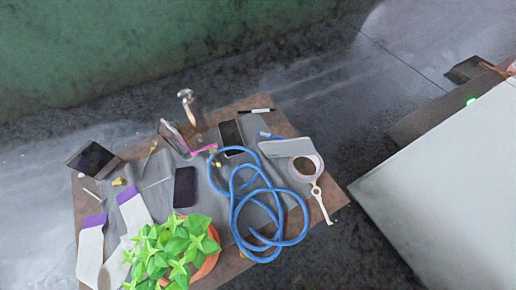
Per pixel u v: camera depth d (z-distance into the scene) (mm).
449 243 704
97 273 482
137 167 636
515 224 507
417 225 799
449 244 706
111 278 487
